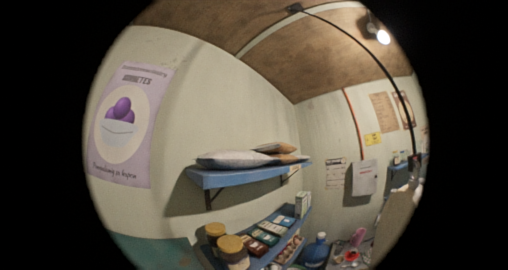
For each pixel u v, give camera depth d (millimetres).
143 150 154
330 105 801
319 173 821
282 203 590
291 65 564
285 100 953
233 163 191
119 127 88
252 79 589
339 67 458
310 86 766
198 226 216
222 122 377
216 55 390
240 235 257
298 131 1046
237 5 143
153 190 154
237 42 386
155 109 190
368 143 499
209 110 341
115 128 75
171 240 108
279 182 598
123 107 94
